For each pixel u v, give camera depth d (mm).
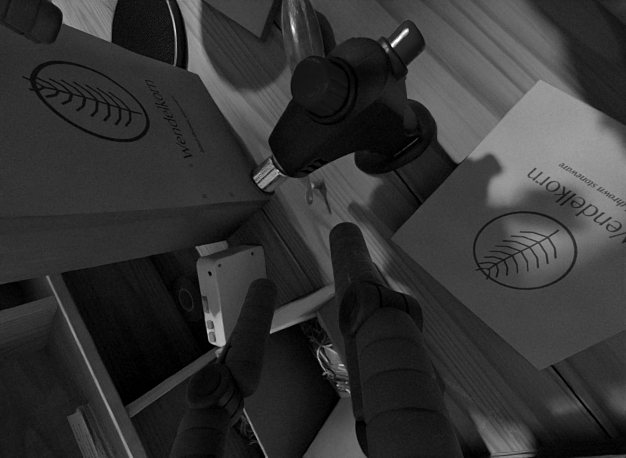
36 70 193
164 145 240
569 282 172
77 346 268
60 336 298
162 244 296
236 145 328
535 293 183
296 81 103
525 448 225
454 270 207
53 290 277
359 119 119
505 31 181
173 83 301
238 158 317
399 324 52
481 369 231
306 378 300
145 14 363
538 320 185
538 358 189
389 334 50
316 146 127
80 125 193
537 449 219
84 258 235
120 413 257
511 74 184
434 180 222
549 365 186
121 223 237
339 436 254
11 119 164
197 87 330
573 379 198
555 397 206
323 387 312
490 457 236
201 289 299
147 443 363
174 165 238
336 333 173
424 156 223
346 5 233
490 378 229
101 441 265
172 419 395
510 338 196
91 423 267
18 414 307
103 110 212
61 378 337
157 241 286
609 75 161
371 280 68
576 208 164
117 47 269
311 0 249
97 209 180
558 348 182
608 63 160
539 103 163
